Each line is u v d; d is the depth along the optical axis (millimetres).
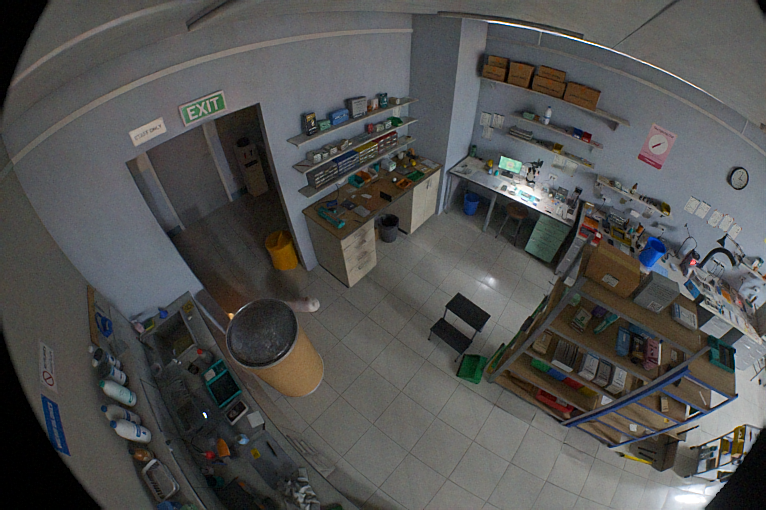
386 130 2998
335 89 2343
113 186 1120
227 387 1347
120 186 1164
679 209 2277
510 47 2779
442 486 1520
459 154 3754
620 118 2339
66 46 178
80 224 965
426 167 3382
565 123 2860
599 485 1290
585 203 3105
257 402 1447
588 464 1479
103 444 401
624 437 1582
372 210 2718
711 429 1207
